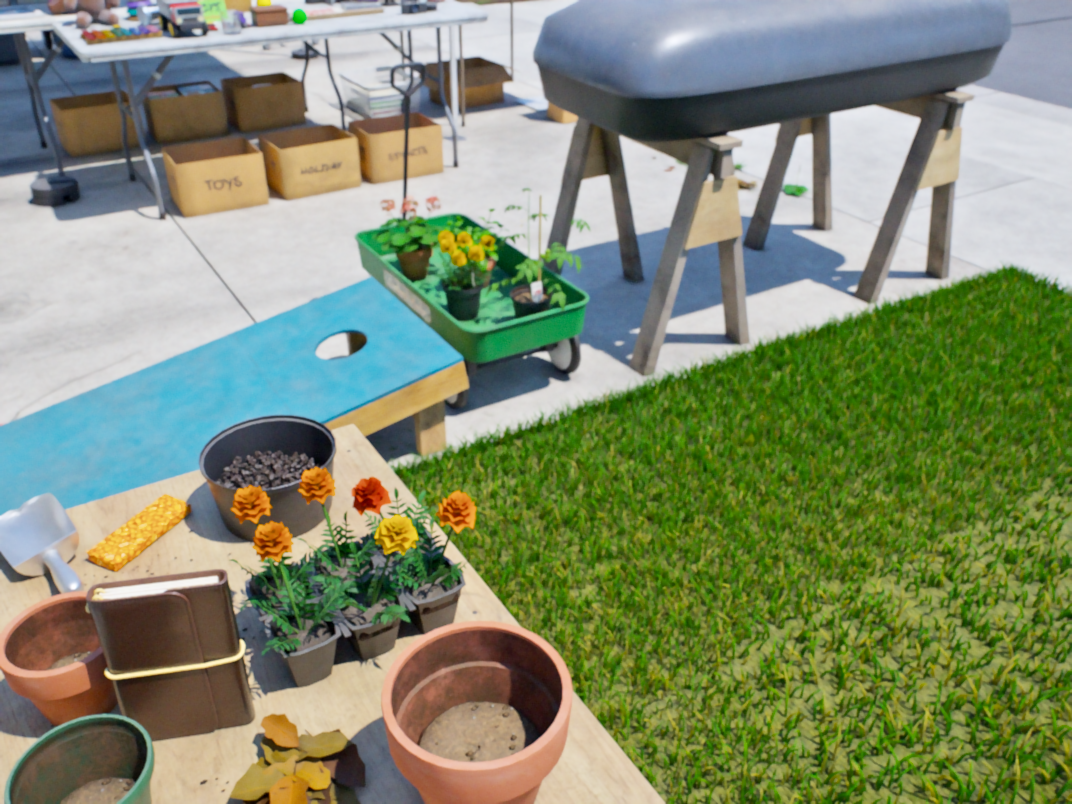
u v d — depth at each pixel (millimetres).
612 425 2729
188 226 4159
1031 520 2380
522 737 791
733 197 2904
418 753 695
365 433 2487
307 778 808
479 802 706
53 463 2413
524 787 712
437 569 958
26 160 4921
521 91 6234
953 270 3812
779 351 3124
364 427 2477
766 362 3073
